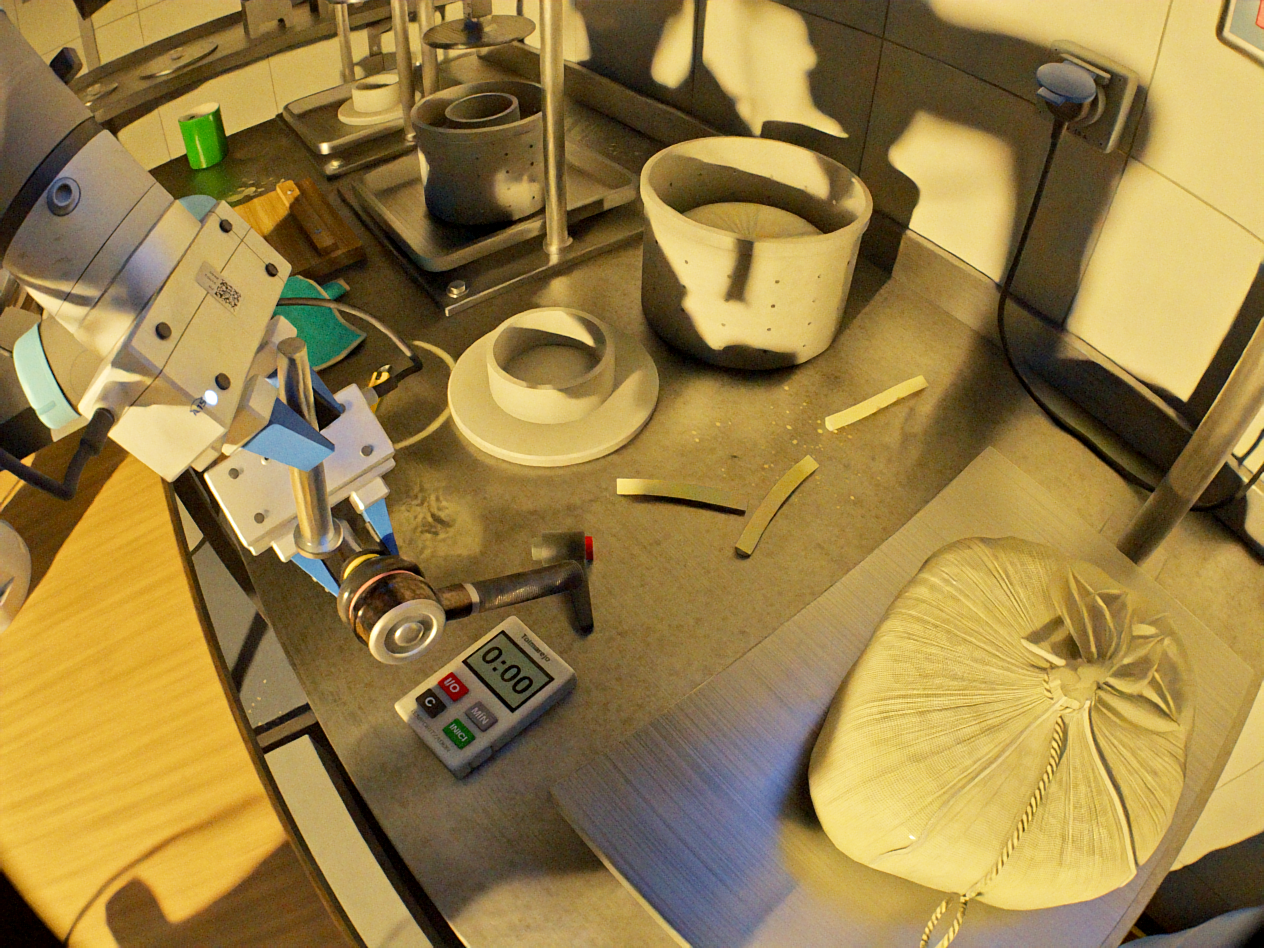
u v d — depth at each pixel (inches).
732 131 36.69
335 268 30.69
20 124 5.78
